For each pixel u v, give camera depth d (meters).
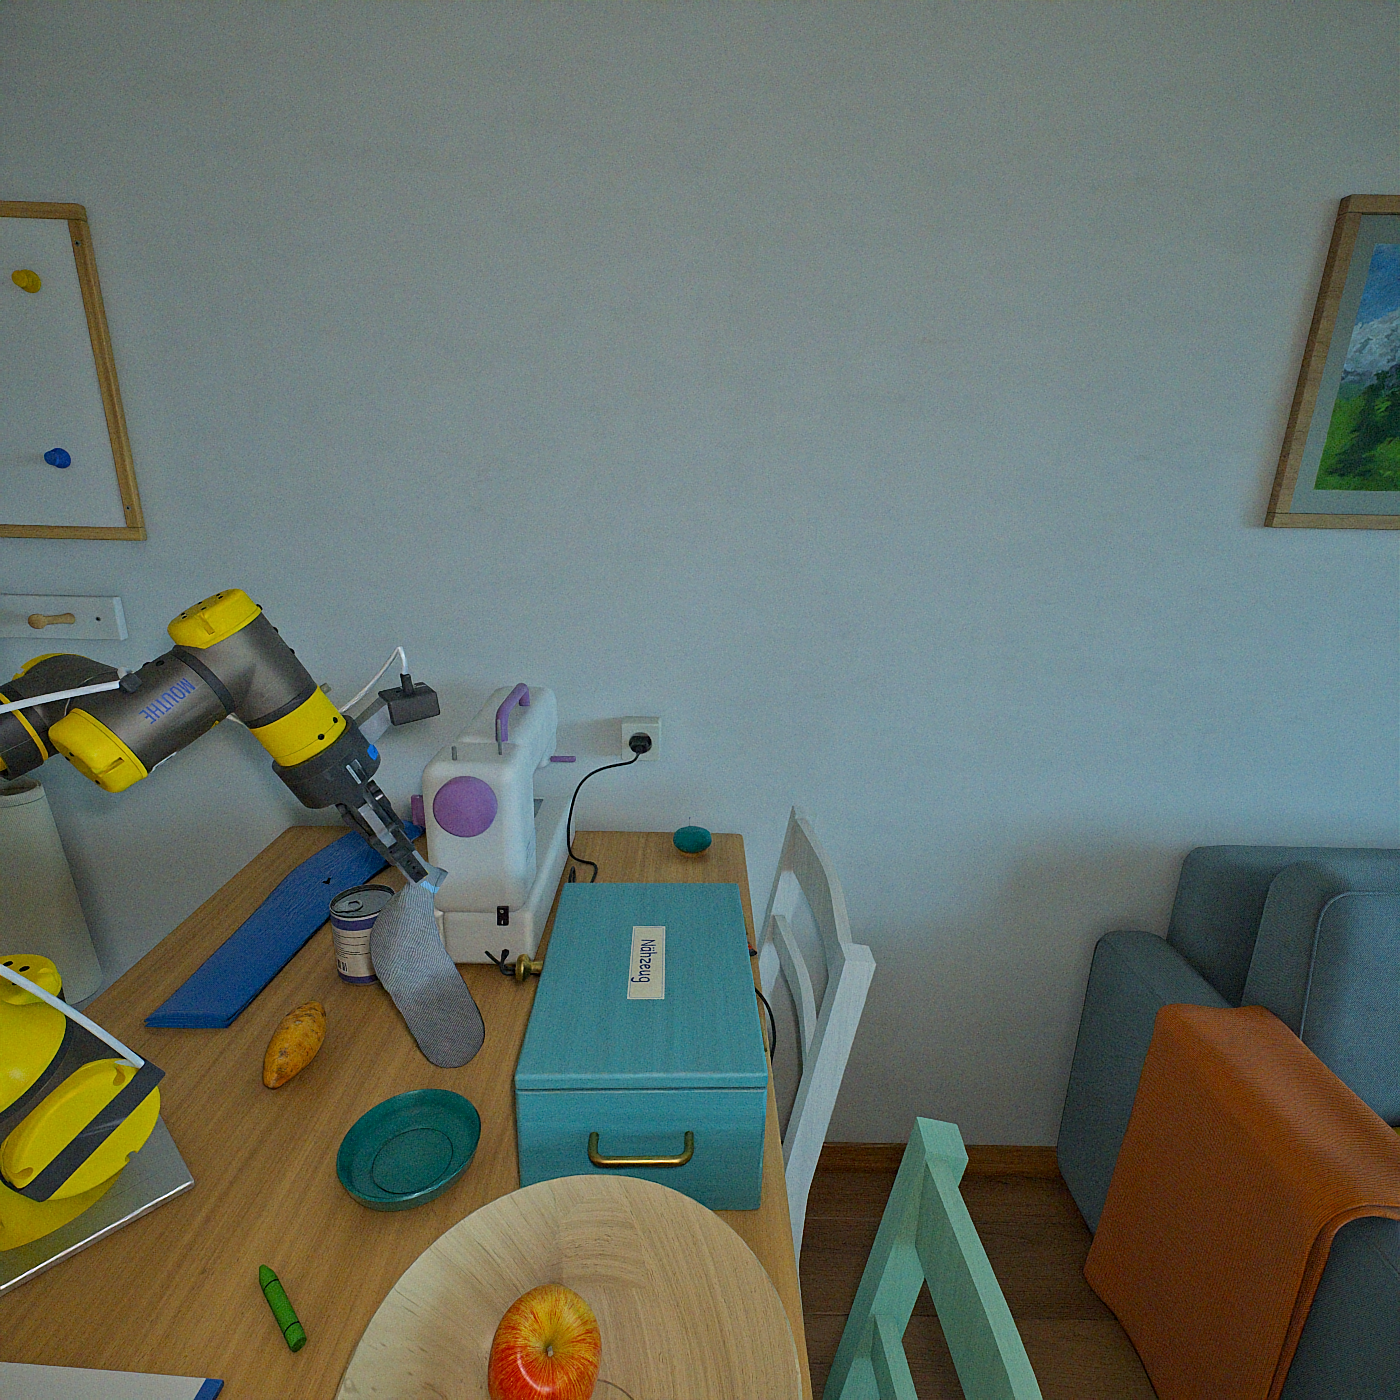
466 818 0.913
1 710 0.505
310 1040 0.828
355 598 1.273
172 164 1.096
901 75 1.067
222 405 1.187
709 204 1.111
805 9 1.045
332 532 1.242
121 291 1.142
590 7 1.044
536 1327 0.519
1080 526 1.242
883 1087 1.561
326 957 1.024
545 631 1.289
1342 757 1.358
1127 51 1.060
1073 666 1.309
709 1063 0.659
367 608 1.278
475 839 0.947
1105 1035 1.358
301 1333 0.580
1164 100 1.077
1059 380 1.179
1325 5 1.047
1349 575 1.266
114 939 1.457
